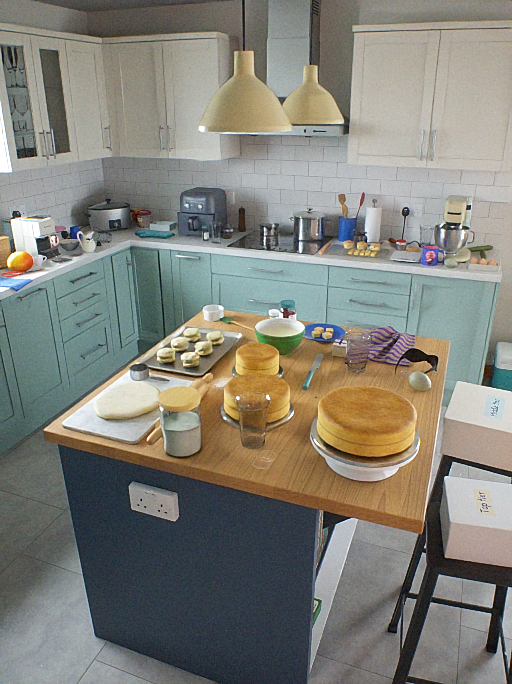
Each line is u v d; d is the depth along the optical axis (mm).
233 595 1606
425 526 1723
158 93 3552
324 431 1356
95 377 3719
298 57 3254
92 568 1809
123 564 1739
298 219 3634
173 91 3517
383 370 1928
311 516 1381
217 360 1967
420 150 3126
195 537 1566
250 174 3897
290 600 1528
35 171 3645
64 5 3582
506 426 1794
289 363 1981
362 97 3134
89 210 3952
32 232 3224
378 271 3235
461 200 3161
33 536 2431
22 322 2948
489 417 1846
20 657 1888
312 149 3675
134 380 1837
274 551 1475
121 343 3872
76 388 3541
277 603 1552
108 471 1590
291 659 1627
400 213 3623
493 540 1413
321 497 1311
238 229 3974
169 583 1692
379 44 2997
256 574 1536
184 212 3822
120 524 1665
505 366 3382
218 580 1604
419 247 3550
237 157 3882
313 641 1770
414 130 3104
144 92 3591
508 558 1425
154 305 3921
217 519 1505
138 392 1727
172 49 3407
